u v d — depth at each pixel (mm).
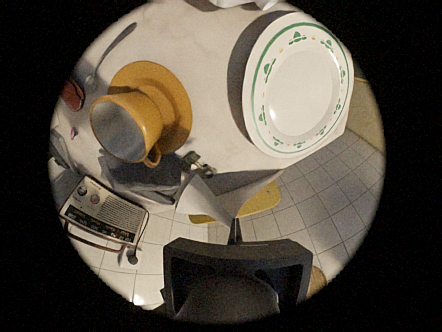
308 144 123
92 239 138
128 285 125
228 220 134
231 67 74
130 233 209
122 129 79
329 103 84
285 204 485
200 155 148
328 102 84
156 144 98
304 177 500
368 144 248
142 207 301
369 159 223
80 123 82
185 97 81
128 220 227
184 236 487
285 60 62
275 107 97
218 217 148
